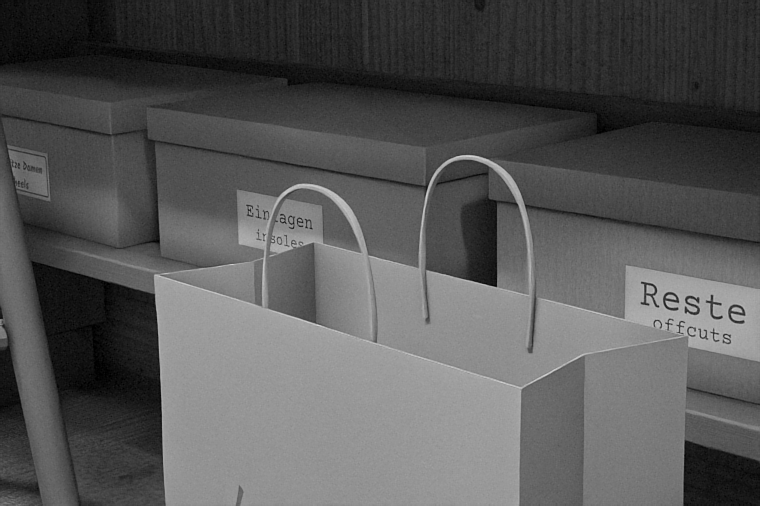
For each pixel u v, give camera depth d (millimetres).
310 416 923
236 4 1693
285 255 1080
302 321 914
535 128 1219
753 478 1331
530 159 1079
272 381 944
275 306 1077
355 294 1079
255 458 971
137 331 1912
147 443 1692
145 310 1893
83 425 1750
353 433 895
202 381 1002
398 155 1153
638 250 1021
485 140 1180
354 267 1075
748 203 956
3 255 1307
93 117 1402
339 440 906
